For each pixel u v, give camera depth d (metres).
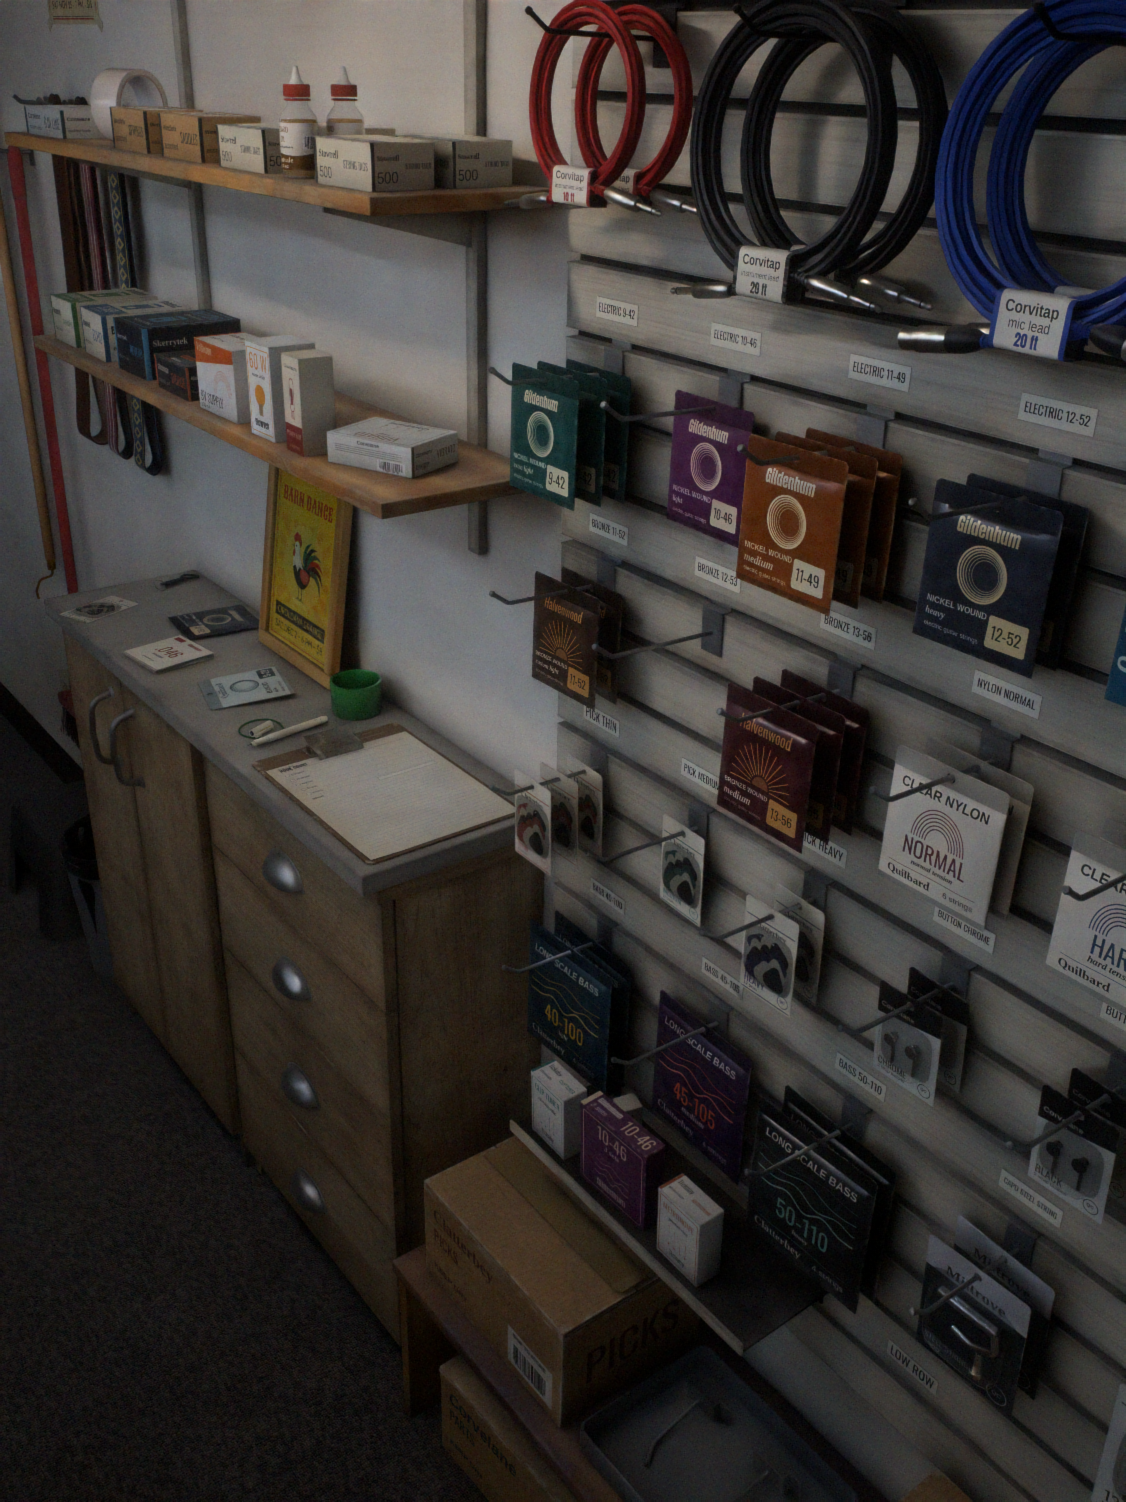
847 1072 1.419
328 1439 1.972
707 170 1.126
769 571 1.187
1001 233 0.984
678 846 1.517
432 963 1.773
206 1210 2.354
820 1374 1.627
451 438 1.588
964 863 1.141
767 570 1.189
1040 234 1.028
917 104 1.021
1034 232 1.031
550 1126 1.696
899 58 1.029
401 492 1.494
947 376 1.105
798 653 1.321
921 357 1.121
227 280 2.149
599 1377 1.661
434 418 1.771
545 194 1.297
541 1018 1.773
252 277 2.078
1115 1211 1.195
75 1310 2.163
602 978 1.648
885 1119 1.404
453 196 1.374
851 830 1.286
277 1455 1.948
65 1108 2.571
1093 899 1.046
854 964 1.382
